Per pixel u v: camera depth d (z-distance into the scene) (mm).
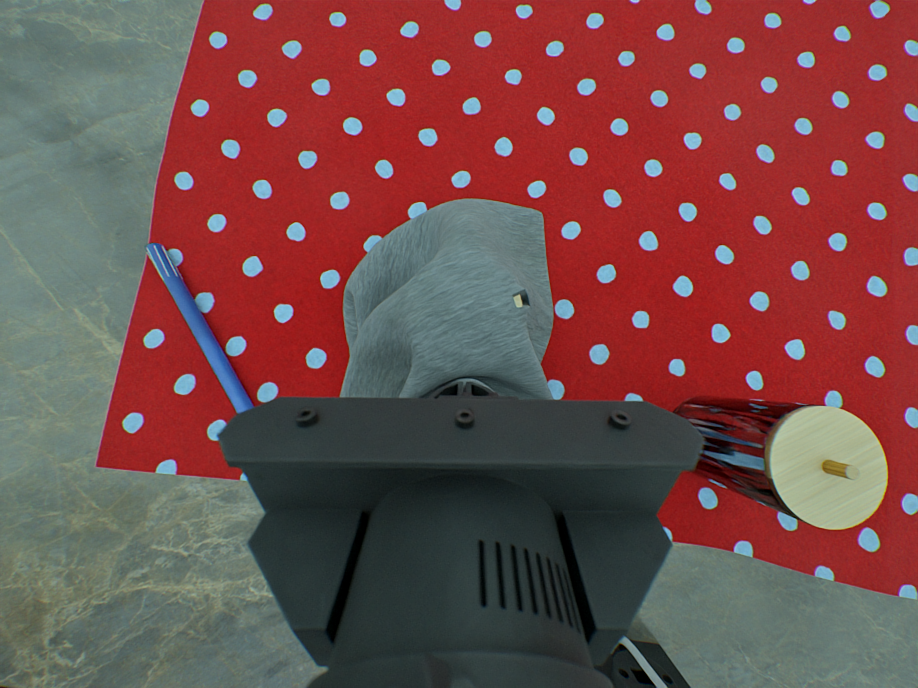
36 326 260
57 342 259
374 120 279
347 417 73
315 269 265
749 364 265
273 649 240
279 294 263
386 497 81
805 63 293
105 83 281
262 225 267
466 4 292
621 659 211
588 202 276
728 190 279
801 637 249
